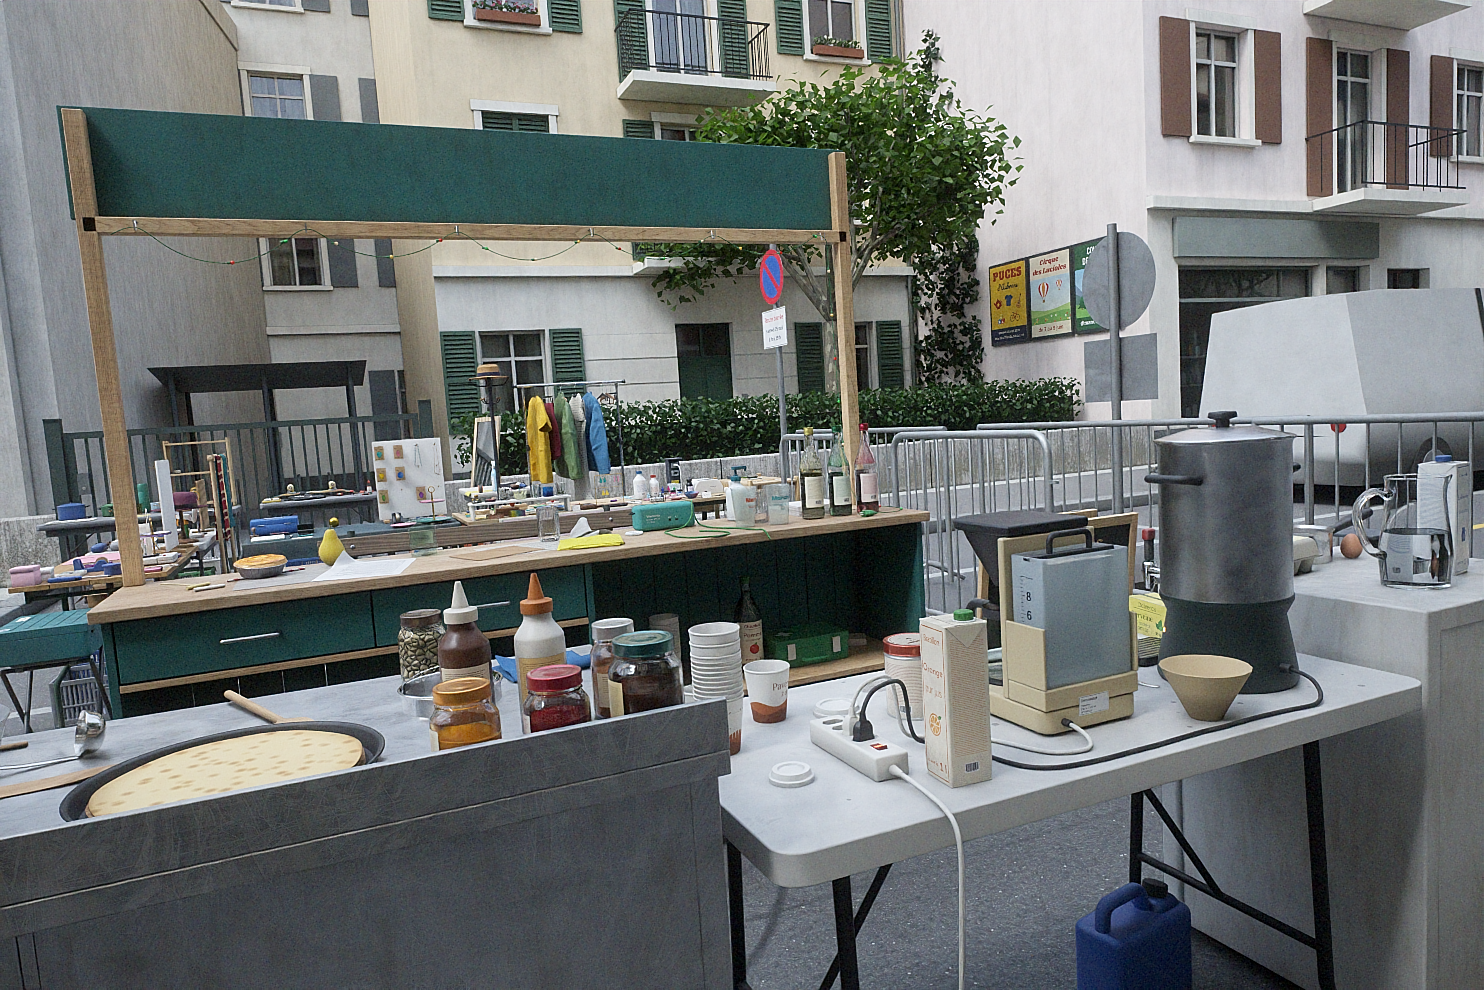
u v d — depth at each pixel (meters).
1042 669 1.427
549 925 1.027
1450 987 1.720
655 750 1.047
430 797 0.953
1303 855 1.878
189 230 2.458
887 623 3.198
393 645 2.384
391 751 1.153
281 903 0.918
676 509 2.946
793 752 1.452
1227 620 1.591
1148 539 1.810
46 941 0.842
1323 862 1.647
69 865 0.833
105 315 2.397
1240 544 1.563
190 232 2.459
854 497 3.307
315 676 2.669
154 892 0.861
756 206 3.134
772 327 8.954
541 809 1.000
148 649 2.163
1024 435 4.026
